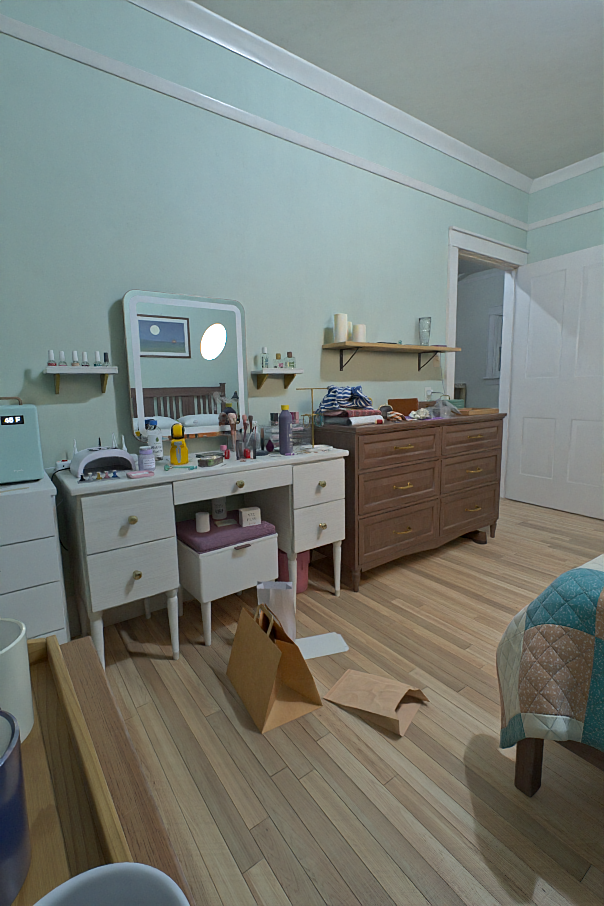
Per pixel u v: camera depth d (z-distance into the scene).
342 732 1.300
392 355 2.819
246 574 1.809
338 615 1.966
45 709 0.410
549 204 3.439
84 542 1.414
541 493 3.585
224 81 1.979
